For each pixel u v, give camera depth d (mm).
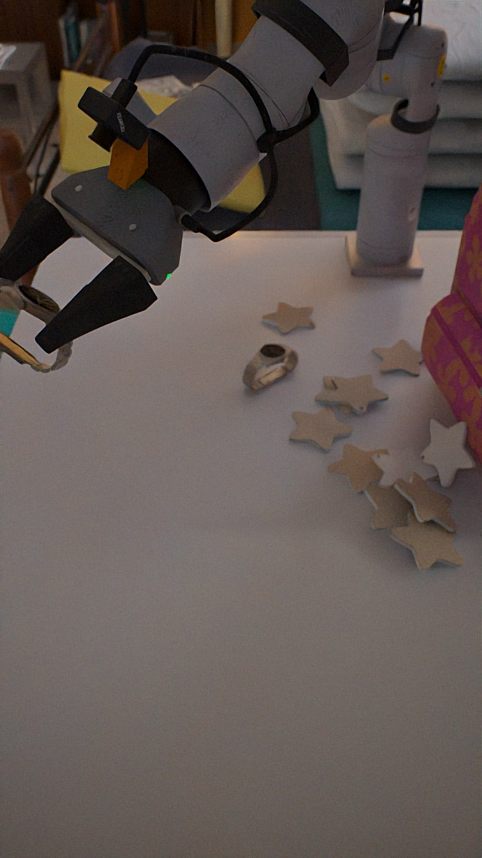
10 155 1676
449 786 638
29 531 845
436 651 731
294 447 941
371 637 742
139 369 1060
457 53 1809
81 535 840
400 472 884
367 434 958
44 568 807
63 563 812
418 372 1040
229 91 563
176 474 909
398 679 709
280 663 722
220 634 746
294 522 851
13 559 817
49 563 812
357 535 837
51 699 698
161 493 886
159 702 694
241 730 674
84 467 919
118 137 538
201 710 688
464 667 718
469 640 739
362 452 926
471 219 875
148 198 555
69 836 612
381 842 607
